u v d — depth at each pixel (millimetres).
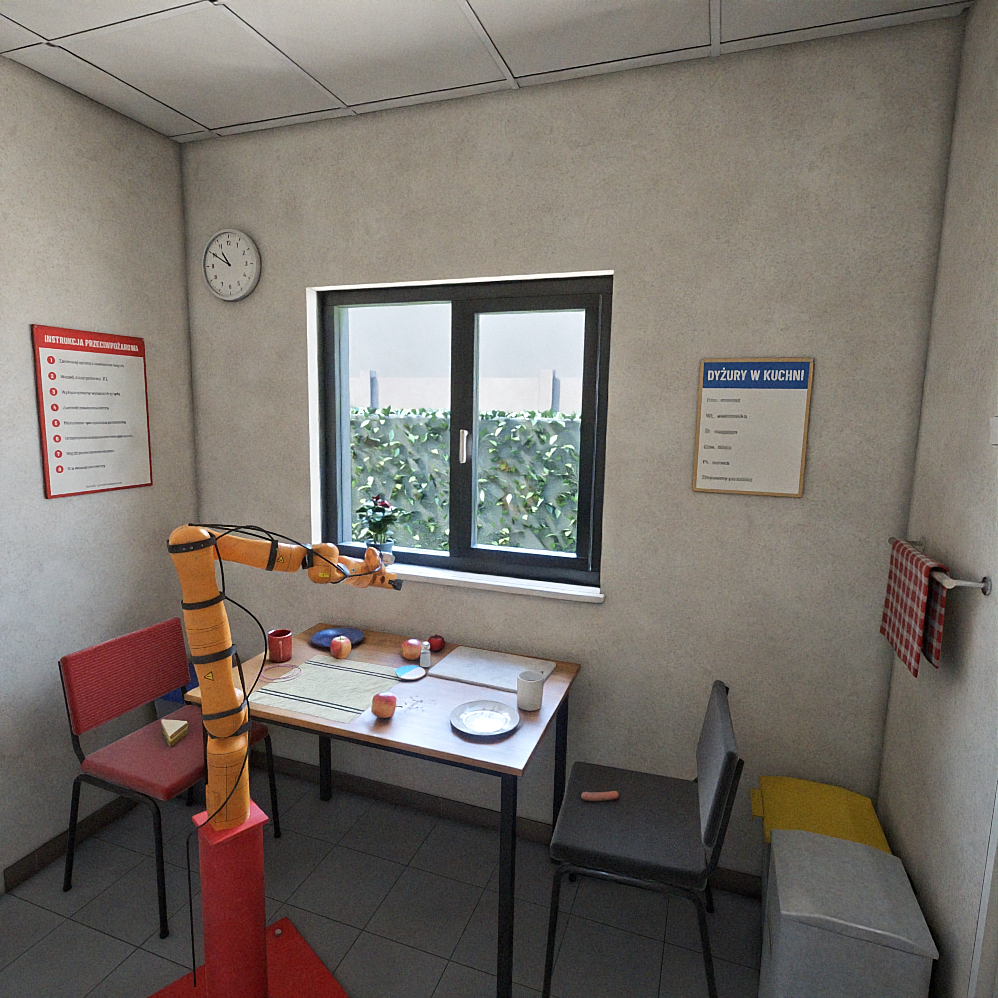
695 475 2012
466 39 1797
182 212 2585
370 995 1748
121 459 2380
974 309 1449
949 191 1673
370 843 2356
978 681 1294
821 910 1383
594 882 2182
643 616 2140
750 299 1904
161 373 2539
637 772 2027
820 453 1891
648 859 1635
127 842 2337
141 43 1847
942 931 1389
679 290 1970
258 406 2585
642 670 2164
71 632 2250
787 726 2022
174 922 1982
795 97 1799
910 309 1767
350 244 2347
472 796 2464
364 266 2338
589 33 1757
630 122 1959
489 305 2273
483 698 1931
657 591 2113
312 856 2282
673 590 2094
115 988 1755
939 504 1588
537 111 2052
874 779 1953
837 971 1373
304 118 2312
